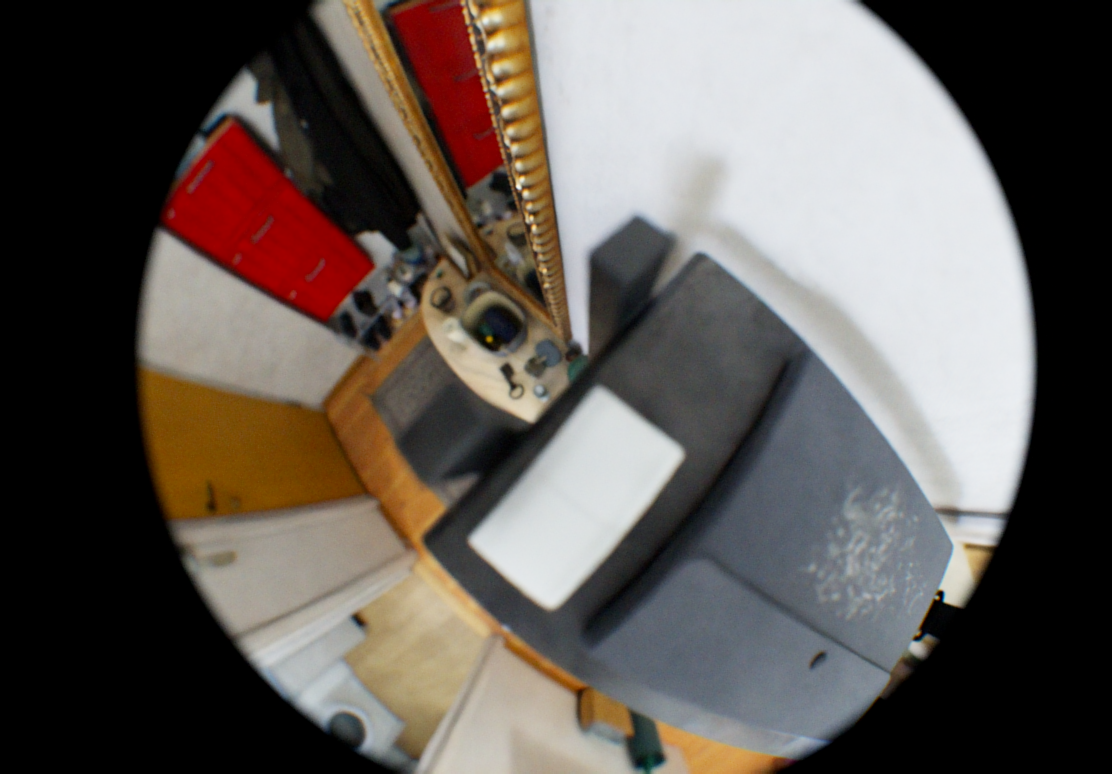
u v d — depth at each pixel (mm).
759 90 83
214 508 385
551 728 655
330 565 737
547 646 94
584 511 112
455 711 521
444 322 841
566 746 566
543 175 263
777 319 144
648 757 538
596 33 103
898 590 74
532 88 165
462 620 1173
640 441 121
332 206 904
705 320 144
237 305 671
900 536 87
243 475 616
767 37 57
